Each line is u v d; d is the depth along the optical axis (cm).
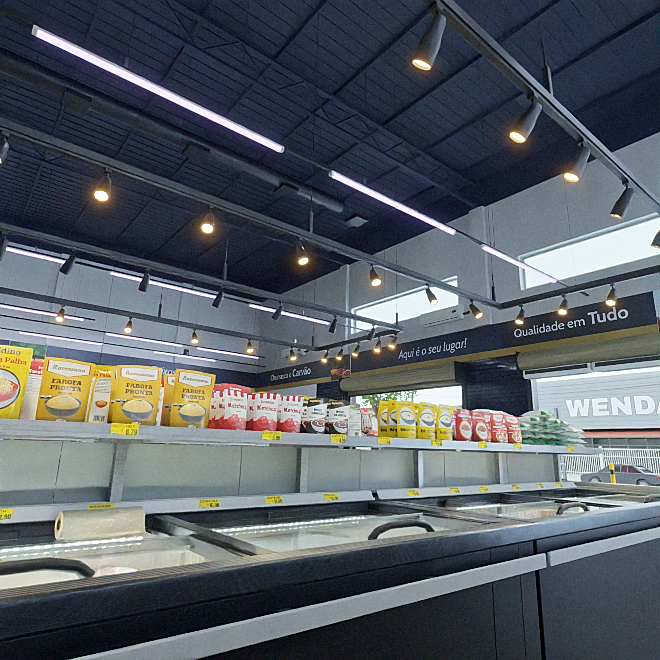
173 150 1145.8
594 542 192.5
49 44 850.7
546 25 787.0
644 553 231.5
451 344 1203.8
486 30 799.3
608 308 921.9
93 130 1080.8
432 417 254.4
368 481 256.8
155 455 188.9
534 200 1097.2
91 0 763.9
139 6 770.9
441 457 298.5
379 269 1481.5
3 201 1414.5
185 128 1065.0
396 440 225.4
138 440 158.3
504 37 806.9
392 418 245.0
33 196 1381.0
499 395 1077.2
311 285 1767.7
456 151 1121.1
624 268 916.8
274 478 220.8
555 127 1031.7
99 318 1619.9
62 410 151.6
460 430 267.1
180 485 193.0
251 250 1717.5
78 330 1571.4
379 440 218.0
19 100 992.8
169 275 1807.8
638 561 225.6
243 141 1105.0
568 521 188.9
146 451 187.0
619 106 964.9
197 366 1806.4
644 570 227.9
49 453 166.4
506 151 1102.1
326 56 860.9
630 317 888.3
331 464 243.1
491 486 304.3
